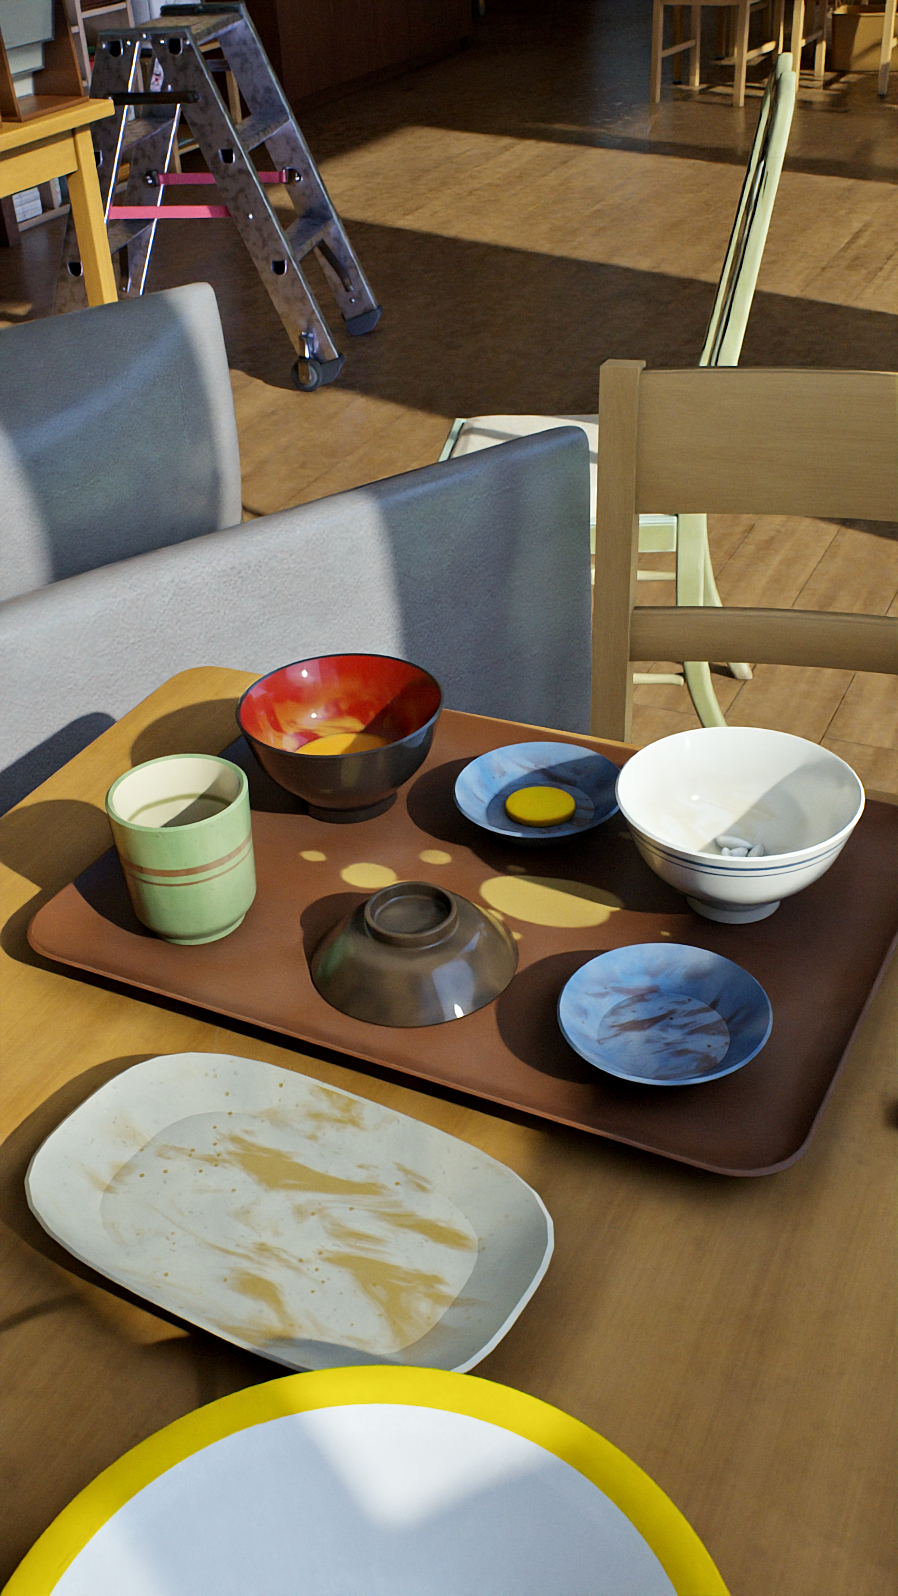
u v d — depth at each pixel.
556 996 0.728
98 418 1.692
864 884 0.785
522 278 4.411
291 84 6.588
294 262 3.589
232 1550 0.491
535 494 1.340
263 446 3.417
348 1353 0.567
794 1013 0.709
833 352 3.722
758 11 8.584
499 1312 0.565
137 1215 0.628
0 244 5.077
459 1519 0.495
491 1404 0.501
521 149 5.883
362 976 0.725
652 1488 0.473
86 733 1.163
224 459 1.863
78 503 1.680
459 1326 0.568
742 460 1.258
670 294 4.198
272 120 3.730
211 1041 0.725
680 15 6.692
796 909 0.772
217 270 4.675
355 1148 0.651
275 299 3.641
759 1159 0.631
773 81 1.867
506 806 0.840
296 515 1.227
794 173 5.297
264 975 0.753
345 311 4.028
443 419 3.493
